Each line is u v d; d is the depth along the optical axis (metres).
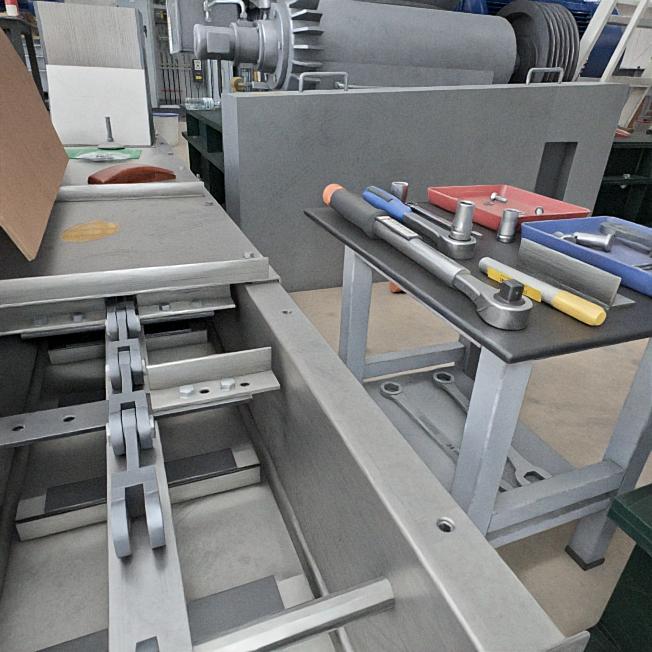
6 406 0.616
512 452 0.707
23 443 0.416
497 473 0.516
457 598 0.262
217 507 0.625
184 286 0.604
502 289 0.404
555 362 1.240
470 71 1.911
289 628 0.300
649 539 0.456
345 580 0.413
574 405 1.076
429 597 0.278
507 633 0.246
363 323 0.774
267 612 0.469
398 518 0.308
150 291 0.591
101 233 0.777
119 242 0.744
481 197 0.834
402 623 0.317
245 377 0.508
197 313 0.645
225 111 1.396
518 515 0.570
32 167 0.752
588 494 0.612
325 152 1.404
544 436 0.976
